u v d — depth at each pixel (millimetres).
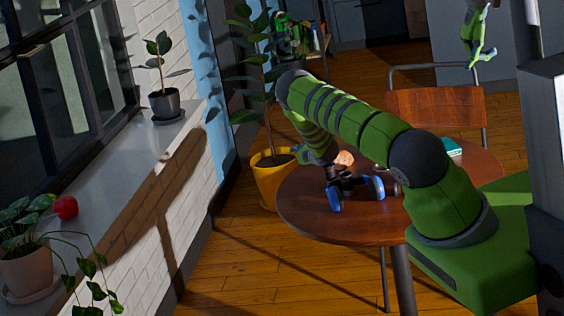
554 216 1339
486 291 1358
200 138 3850
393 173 1489
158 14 3503
